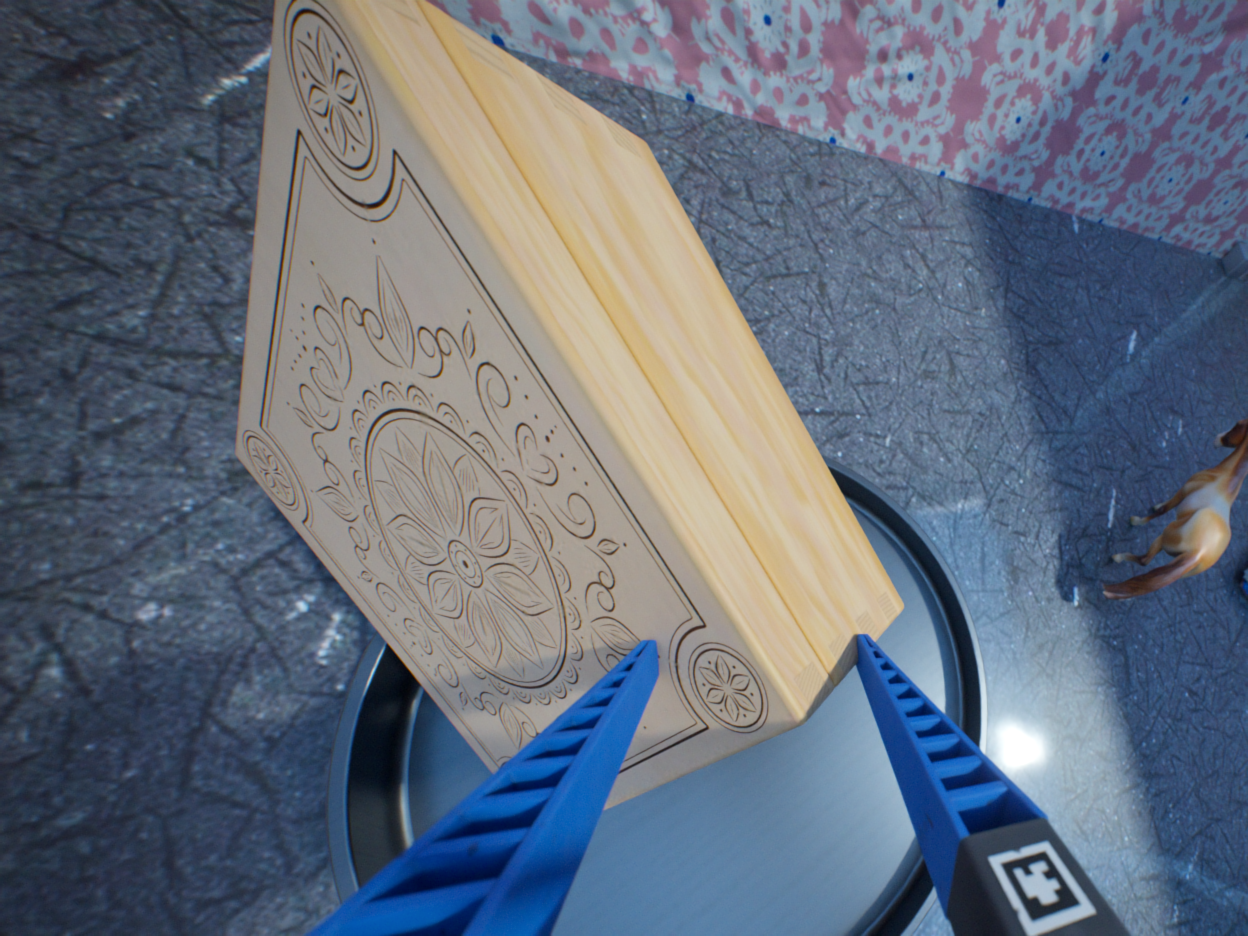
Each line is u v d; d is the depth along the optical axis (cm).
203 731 22.2
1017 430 50.2
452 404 12.0
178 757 21.7
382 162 9.9
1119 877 42.4
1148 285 68.9
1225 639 57.1
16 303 22.8
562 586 13.2
